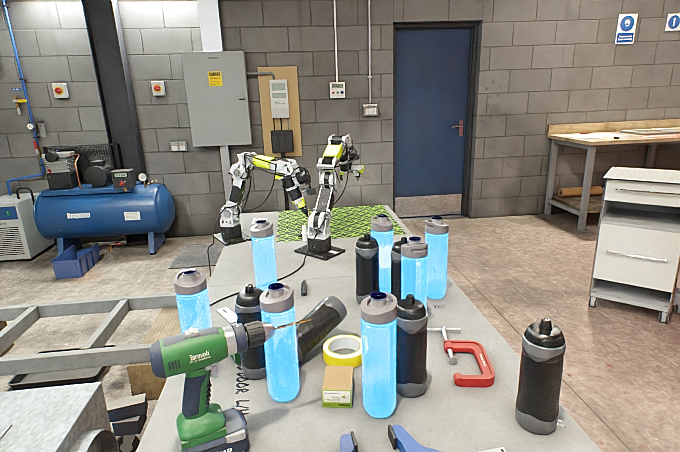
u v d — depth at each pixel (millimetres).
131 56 4177
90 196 4041
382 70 4464
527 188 5002
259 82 4349
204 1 4035
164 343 743
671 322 2758
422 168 4957
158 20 4117
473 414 920
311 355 1141
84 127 4306
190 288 991
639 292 2903
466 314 1321
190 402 782
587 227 4598
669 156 5084
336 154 1901
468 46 4640
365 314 851
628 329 2694
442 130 4860
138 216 4054
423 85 4701
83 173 4264
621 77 4760
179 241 4574
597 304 3005
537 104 4741
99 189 4032
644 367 2335
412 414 924
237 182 1970
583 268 3591
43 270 3920
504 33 4495
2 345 2300
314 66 4381
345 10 4269
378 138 4653
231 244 2000
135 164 4375
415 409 938
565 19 4524
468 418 909
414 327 919
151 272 3794
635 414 2011
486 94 4650
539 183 5001
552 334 813
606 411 2033
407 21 4360
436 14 4372
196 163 4518
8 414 1388
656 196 2583
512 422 895
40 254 4327
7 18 3939
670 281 2648
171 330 2449
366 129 4613
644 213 2896
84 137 4332
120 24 4061
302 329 1106
